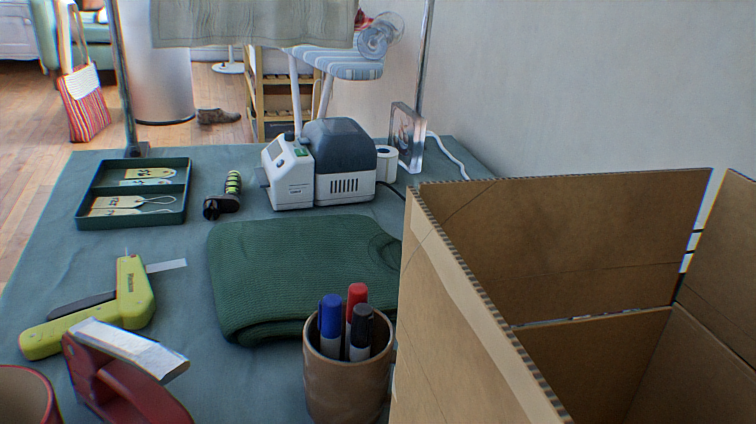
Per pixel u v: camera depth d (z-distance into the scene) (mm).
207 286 659
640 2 674
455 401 253
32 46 3572
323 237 723
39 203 2198
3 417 392
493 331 204
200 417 492
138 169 910
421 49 1017
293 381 538
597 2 747
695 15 600
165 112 3025
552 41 851
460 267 232
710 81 588
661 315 416
